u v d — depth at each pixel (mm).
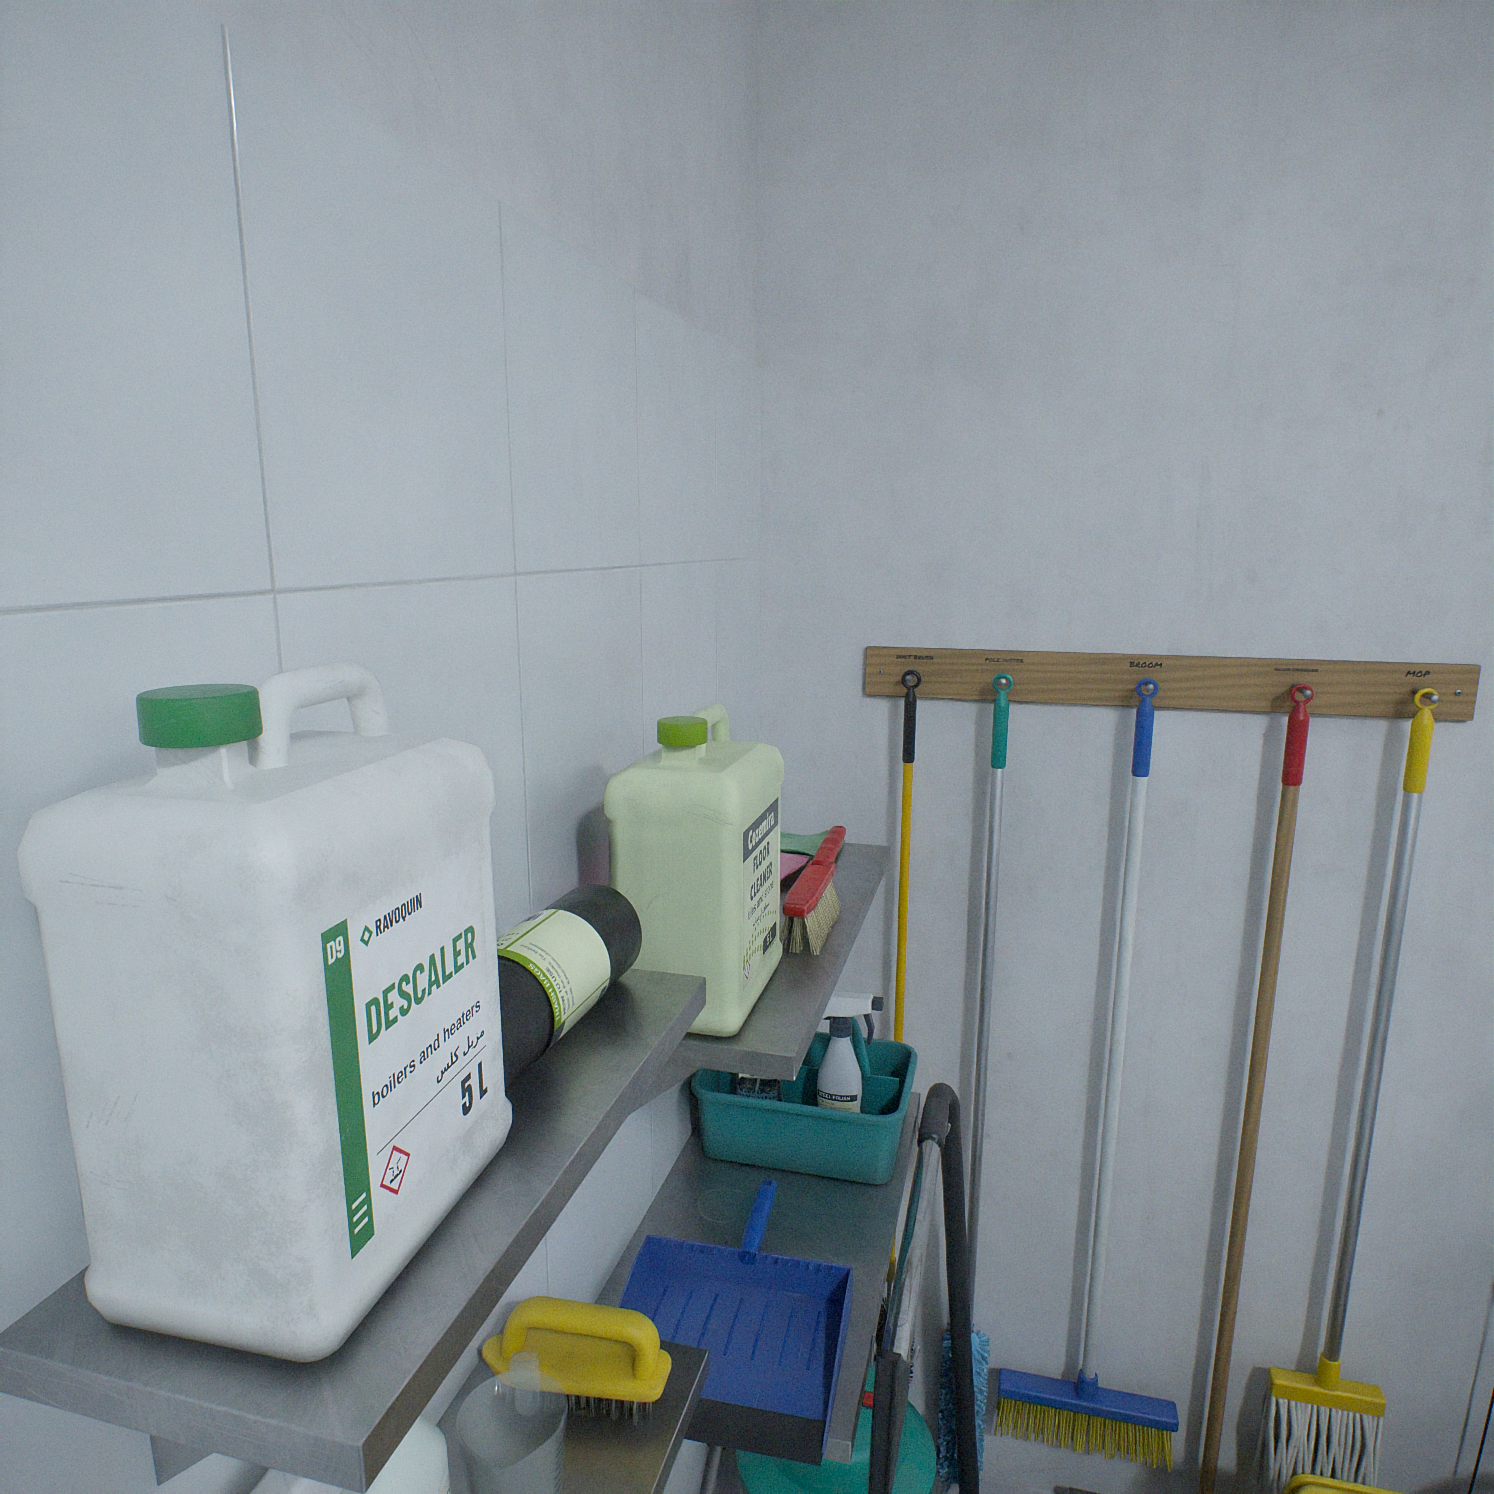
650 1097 1079
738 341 1524
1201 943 1631
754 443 1614
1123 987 1604
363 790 452
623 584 1122
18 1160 462
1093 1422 1772
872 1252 1241
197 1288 441
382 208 678
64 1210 486
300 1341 430
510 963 672
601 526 1056
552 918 744
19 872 455
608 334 1045
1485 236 1349
